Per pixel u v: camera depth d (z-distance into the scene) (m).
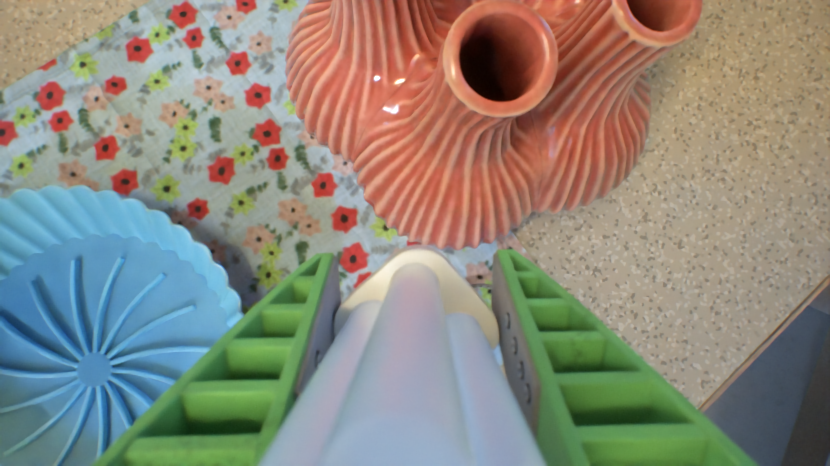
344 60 0.271
